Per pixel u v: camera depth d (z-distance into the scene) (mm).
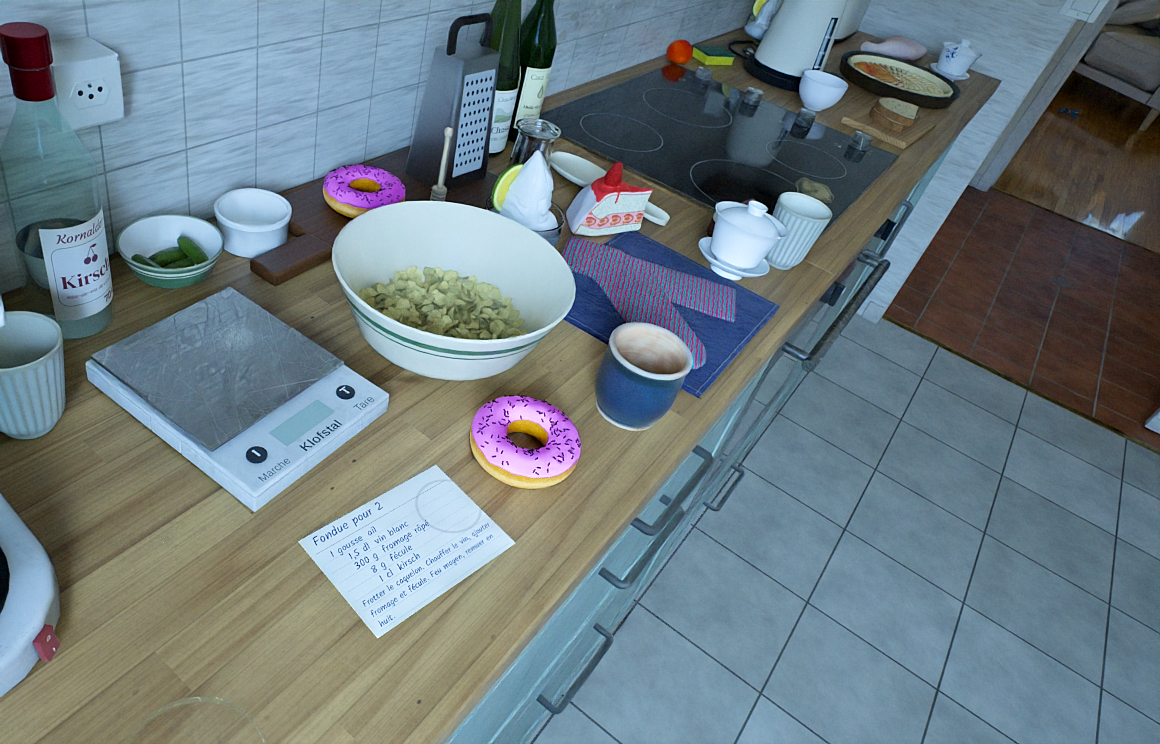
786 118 1606
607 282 998
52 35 701
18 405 623
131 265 806
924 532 2071
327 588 607
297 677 550
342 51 995
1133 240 3892
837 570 1918
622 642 1660
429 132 1053
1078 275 3468
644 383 756
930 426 2431
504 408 747
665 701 1575
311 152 1048
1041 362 2843
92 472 650
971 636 1837
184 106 851
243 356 736
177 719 514
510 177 923
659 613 1732
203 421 666
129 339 726
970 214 3785
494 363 757
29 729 494
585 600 1001
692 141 1419
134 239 854
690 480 917
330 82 1007
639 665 1626
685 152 1374
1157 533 2237
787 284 1095
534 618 619
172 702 522
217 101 882
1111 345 3032
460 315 847
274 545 628
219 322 767
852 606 1841
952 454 2344
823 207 1095
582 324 928
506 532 679
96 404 707
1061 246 3682
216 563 606
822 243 1212
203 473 670
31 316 648
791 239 1080
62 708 507
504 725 989
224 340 748
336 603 599
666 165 1317
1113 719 1736
